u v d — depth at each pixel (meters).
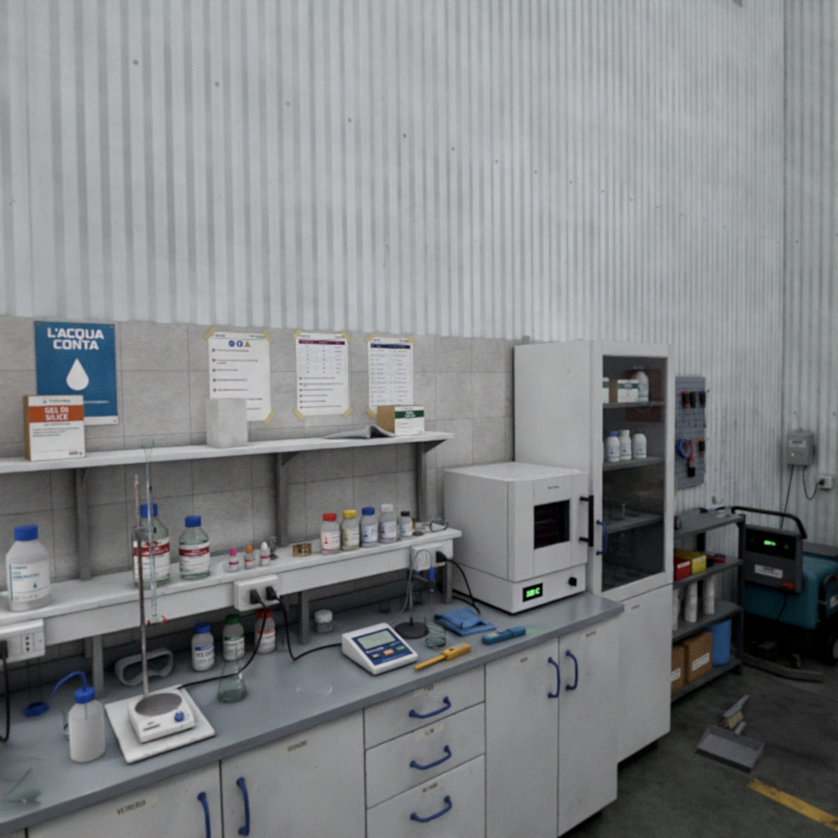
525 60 2.774
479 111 2.630
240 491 2.061
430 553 1.975
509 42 2.712
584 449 2.464
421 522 2.467
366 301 2.325
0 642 1.414
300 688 1.696
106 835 1.294
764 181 4.146
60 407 1.593
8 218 1.652
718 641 3.477
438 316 2.533
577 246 3.023
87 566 1.754
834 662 3.680
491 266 2.692
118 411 1.830
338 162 2.235
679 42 3.507
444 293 2.543
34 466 1.528
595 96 3.069
